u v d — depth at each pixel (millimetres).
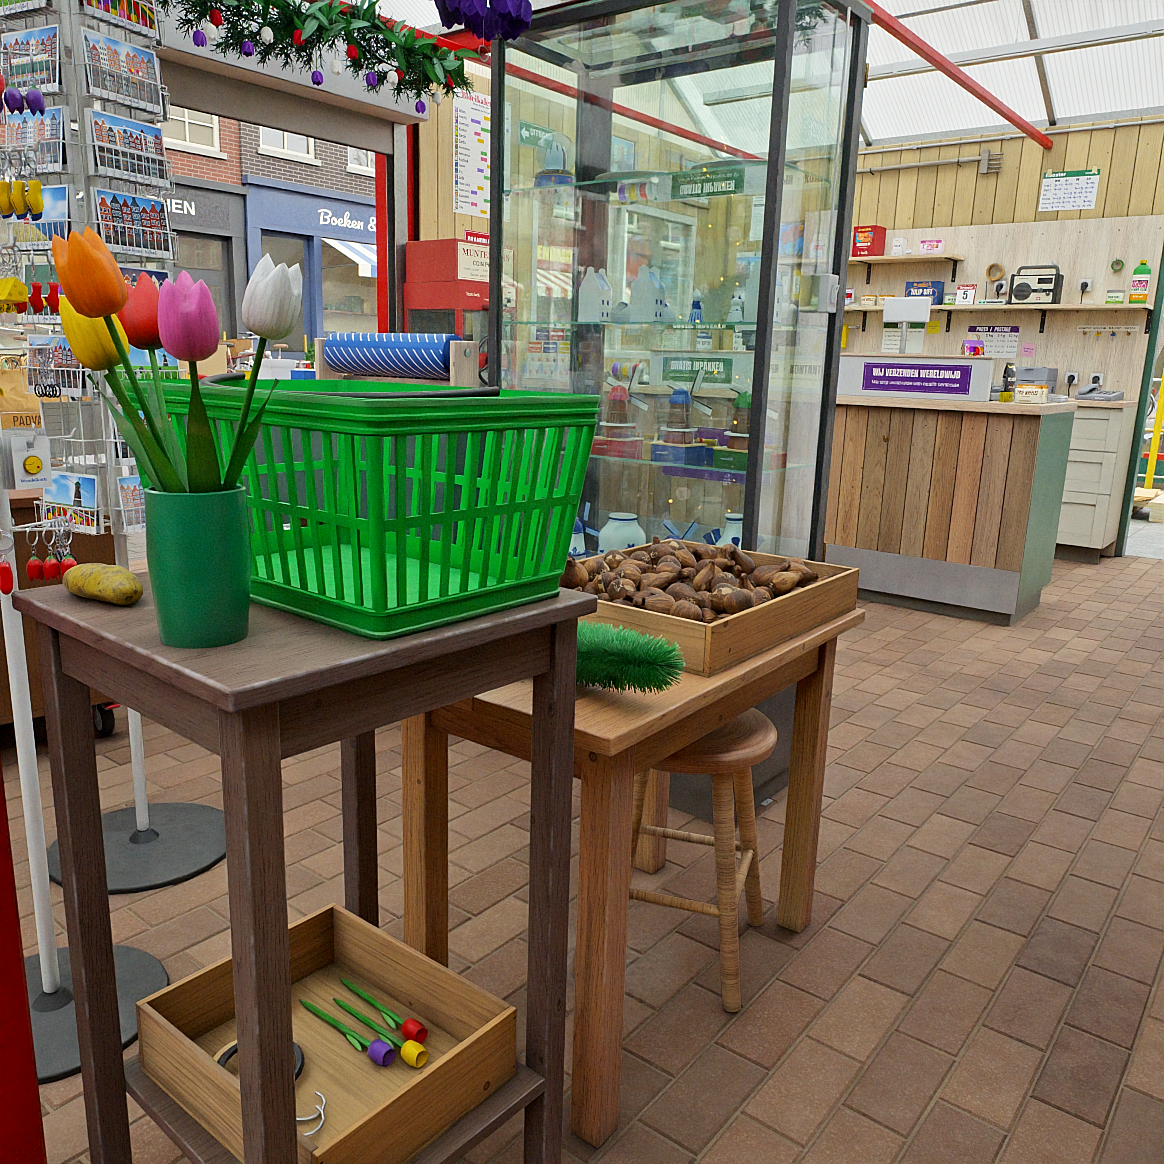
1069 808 2371
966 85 4355
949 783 2493
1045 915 1905
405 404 780
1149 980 1707
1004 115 4847
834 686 3220
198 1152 1014
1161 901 1965
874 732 2833
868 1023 1574
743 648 1401
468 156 4871
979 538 4032
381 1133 968
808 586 1566
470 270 4472
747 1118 1372
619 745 1126
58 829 1029
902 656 3576
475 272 4499
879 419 4216
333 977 1294
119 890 1875
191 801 2273
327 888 1919
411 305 4618
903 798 2399
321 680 771
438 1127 1039
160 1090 1097
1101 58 5052
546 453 1027
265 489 3056
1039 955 1770
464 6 1997
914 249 6075
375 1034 1189
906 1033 1554
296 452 2924
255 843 767
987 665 3498
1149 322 5350
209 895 1882
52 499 1815
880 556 4310
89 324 750
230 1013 1205
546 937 1095
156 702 845
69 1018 1498
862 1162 1298
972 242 5857
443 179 4772
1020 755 2688
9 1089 1044
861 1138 1338
